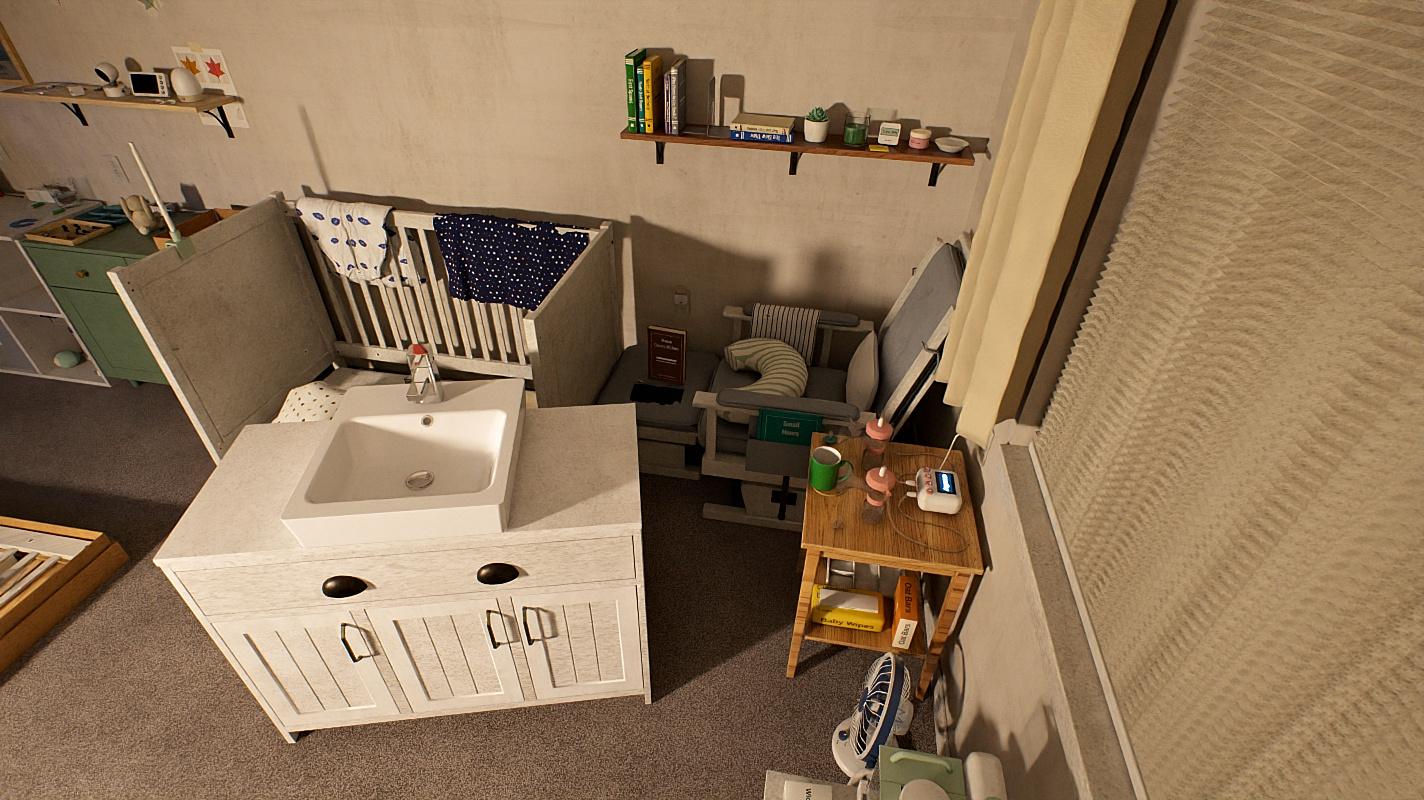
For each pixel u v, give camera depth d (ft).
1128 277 3.950
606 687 6.158
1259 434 2.668
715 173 8.038
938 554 5.375
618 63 7.494
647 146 7.987
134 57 8.436
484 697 6.002
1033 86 3.897
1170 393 3.334
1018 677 4.486
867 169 7.708
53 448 9.109
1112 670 3.568
